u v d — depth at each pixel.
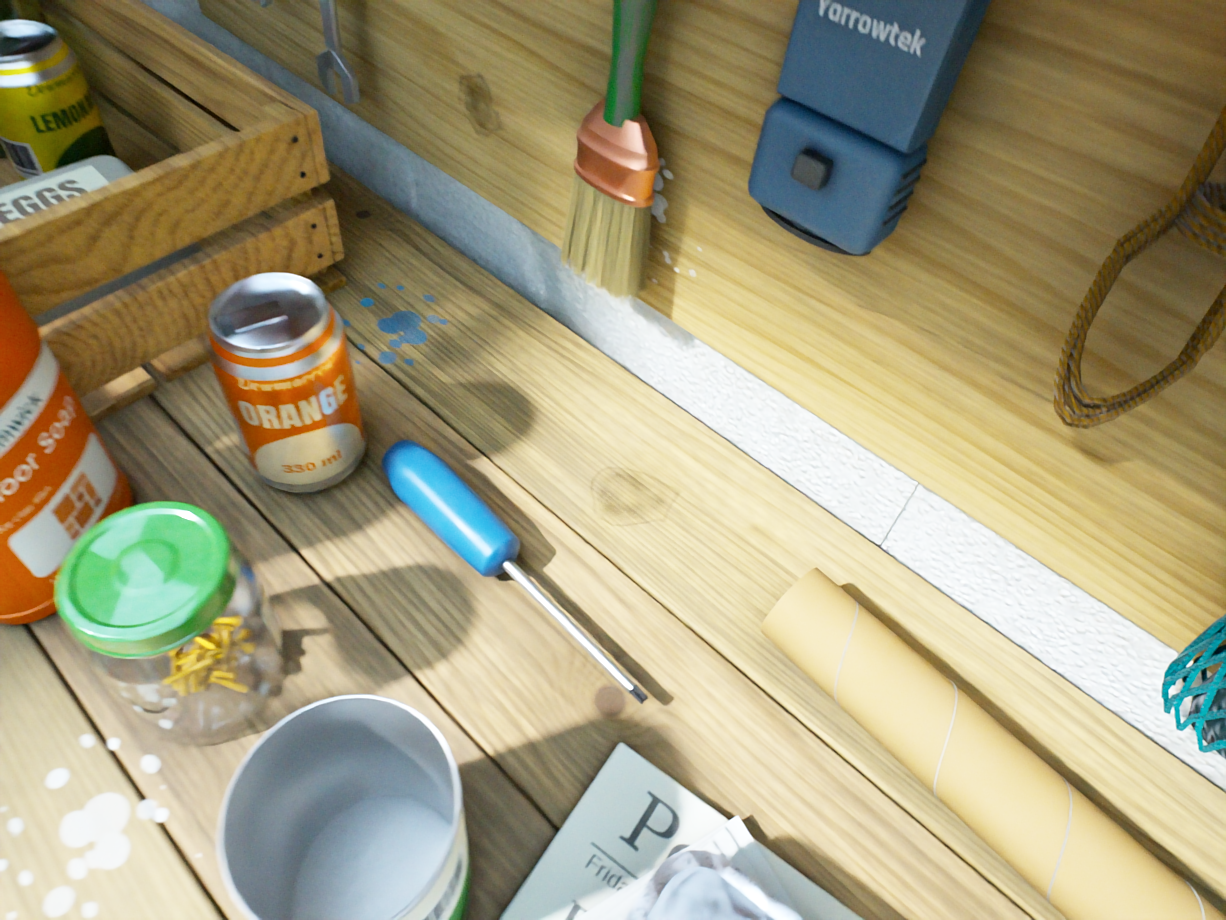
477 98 0.523
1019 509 0.399
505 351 0.551
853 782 0.381
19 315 0.345
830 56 0.306
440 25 0.511
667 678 0.408
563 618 0.405
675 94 0.412
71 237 0.416
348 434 0.444
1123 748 0.400
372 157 0.685
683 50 0.395
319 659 0.403
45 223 0.403
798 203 0.344
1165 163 0.282
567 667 0.408
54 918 0.326
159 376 0.516
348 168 0.724
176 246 0.464
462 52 0.509
